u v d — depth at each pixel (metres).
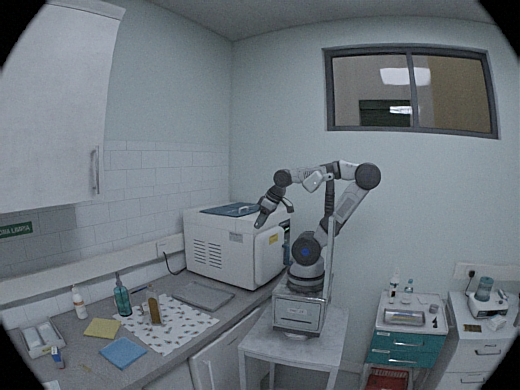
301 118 1.674
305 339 0.949
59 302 0.862
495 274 1.037
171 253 1.532
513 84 0.877
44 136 0.588
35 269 0.769
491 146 1.050
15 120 0.479
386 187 1.442
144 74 1.241
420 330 0.938
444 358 0.912
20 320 0.646
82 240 1.008
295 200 1.761
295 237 1.788
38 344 0.570
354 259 1.585
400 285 1.432
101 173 0.806
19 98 0.475
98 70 0.723
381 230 1.481
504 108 0.955
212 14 1.405
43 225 0.822
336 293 1.667
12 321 0.604
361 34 1.376
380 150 1.437
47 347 0.577
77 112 0.686
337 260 1.646
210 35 1.649
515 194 0.978
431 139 1.263
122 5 0.984
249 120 1.879
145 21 1.153
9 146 0.475
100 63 0.722
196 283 1.404
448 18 1.030
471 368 0.731
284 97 1.717
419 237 1.356
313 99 1.615
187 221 1.518
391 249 1.454
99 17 0.653
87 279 0.984
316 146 1.645
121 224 1.213
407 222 1.391
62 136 0.650
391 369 1.271
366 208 1.519
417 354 0.941
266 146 1.830
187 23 1.436
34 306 0.733
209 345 0.950
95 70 0.712
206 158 1.763
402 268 1.422
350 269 1.604
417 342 0.943
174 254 1.554
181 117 1.536
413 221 1.370
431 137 1.261
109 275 1.140
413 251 1.380
